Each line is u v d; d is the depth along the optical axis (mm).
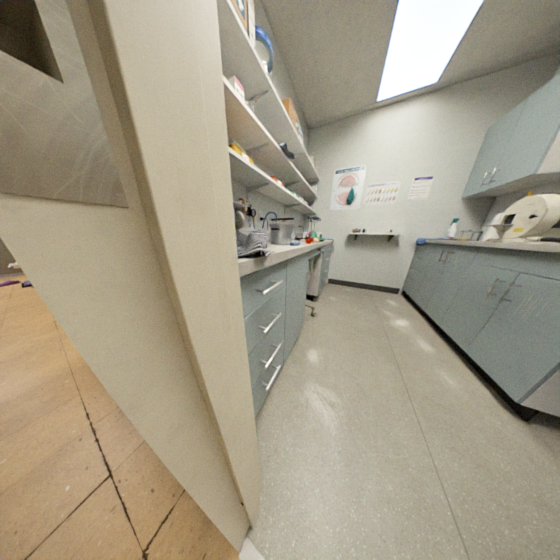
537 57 1090
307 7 901
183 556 358
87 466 505
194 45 77
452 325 1087
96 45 57
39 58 58
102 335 75
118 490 457
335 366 963
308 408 719
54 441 565
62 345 1089
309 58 1187
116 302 78
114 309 78
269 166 1231
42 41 52
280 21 967
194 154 89
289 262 658
